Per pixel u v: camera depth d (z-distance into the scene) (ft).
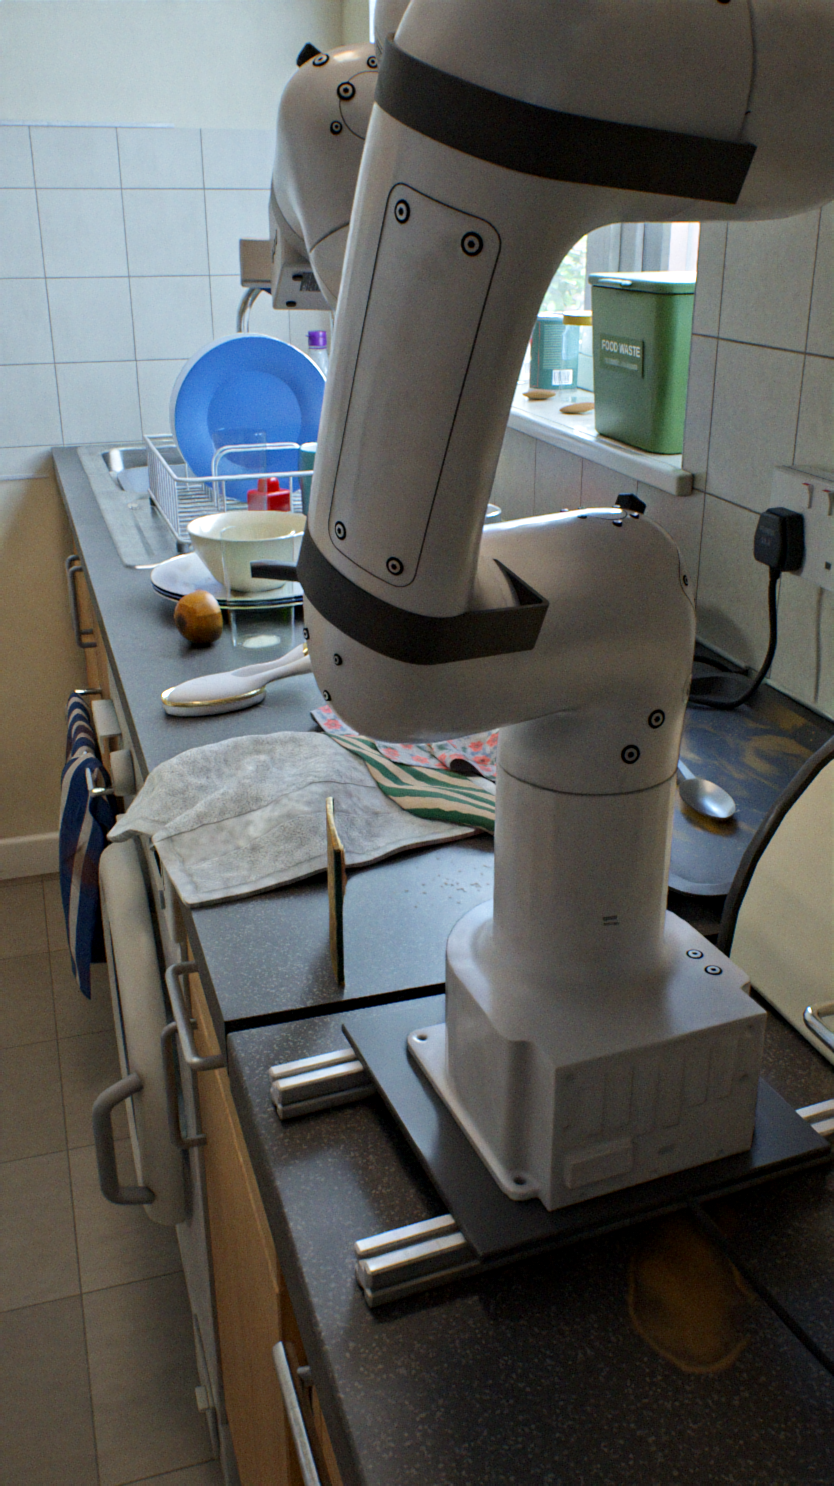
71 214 7.723
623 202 1.226
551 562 1.595
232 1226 3.453
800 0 1.224
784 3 1.211
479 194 1.147
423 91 1.142
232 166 7.894
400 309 1.240
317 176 1.888
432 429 1.280
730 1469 1.539
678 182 1.207
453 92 1.121
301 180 1.912
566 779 1.746
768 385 3.908
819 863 2.317
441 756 3.412
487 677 1.532
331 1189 1.979
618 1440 1.575
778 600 3.996
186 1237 5.083
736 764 3.456
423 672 1.467
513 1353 1.695
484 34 1.099
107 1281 5.695
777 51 1.207
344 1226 1.907
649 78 1.135
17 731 8.796
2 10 7.236
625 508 1.771
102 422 8.218
